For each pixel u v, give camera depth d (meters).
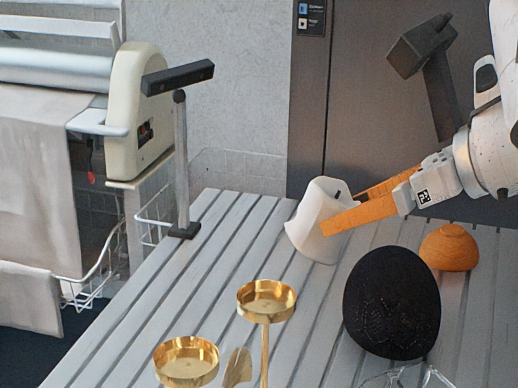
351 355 1.225
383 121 1.660
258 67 2.306
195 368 0.851
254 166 2.474
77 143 2.107
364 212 0.816
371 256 1.237
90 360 1.254
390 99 1.631
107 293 2.384
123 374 1.202
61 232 2.201
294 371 1.207
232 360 0.986
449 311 1.321
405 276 1.180
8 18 2.100
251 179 2.502
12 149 2.125
